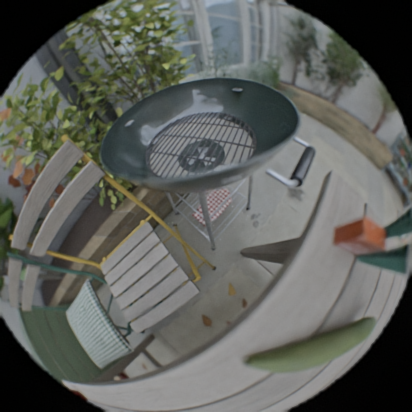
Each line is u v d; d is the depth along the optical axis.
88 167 0.223
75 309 0.304
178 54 0.301
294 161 0.941
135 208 0.644
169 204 0.883
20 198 0.307
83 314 0.295
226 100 0.328
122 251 0.428
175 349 0.538
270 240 0.741
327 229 0.094
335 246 0.084
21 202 0.320
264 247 0.371
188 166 0.374
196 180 0.134
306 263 0.088
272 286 0.094
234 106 0.326
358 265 0.064
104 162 0.183
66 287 0.499
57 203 0.202
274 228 0.766
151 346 0.558
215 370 0.060
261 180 0.931
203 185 0.152
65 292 0.485
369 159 0.696
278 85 1.164
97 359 0.190
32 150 0.159
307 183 0.831
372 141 0.513
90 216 0.729
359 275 0.058
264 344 0.065
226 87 0.294
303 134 1.061
